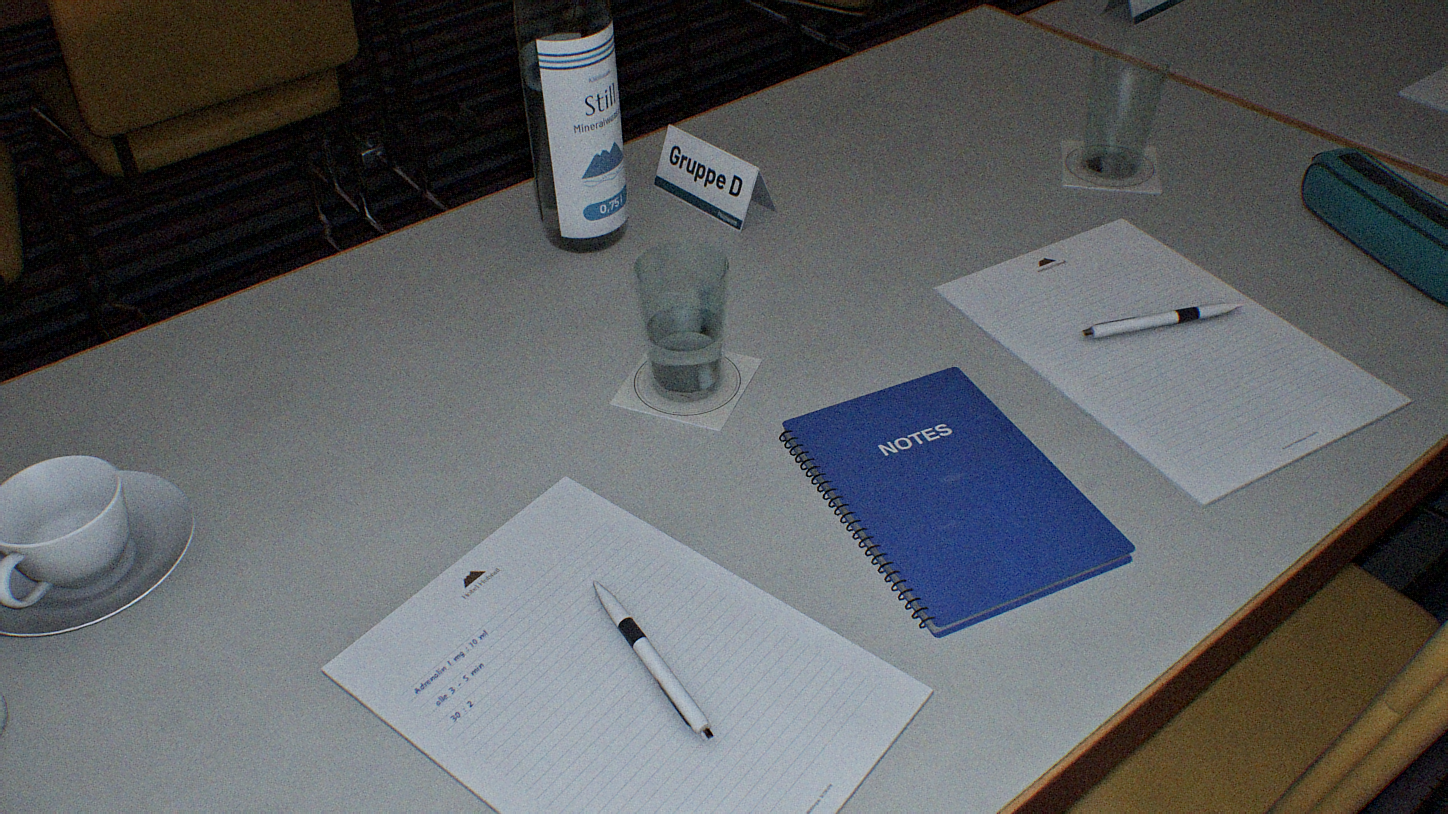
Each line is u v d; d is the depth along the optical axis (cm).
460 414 90.5
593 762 66.7
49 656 74.0
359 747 68.4
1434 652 62.7
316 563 79.3
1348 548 83.9
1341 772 70.7
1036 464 82.9
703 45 317.2
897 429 86.1
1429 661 63.0
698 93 295.8
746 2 330.3
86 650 74.3
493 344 97.0
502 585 76.7
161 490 82.4
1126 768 96.9
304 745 68.6
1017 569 75.7
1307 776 73.1
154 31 168.7
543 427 89.1
